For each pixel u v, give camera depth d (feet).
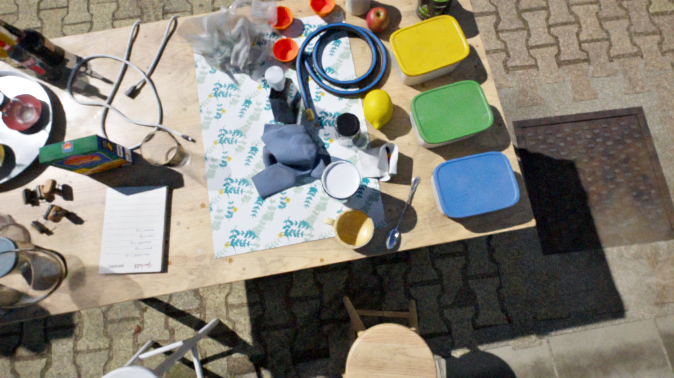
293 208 2.667
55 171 2.760
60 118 2.853
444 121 2.567
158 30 3.010
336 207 2.664
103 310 4.952
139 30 3.012
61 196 2.717
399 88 2.869
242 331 4.872
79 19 5.939
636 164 5.301
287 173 2.624
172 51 2.966
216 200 2.687
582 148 5.364
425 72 2.645
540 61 5.666
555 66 5.644
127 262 2.568
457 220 2.639
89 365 4.804
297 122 2.811
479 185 2.464
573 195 5.216
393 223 2.641
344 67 2.906
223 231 2.637
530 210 2.648
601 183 5.235
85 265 2.606
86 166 2.572
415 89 2.865
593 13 5.839
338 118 2.519
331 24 2.877
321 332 4.861
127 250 2.586
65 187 2.732
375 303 4.929
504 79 5.607
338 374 4.759
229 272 2.582
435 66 2.659
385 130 2.795
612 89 5.555
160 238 2.601
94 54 2.970
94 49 2.980
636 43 5.717
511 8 5.880
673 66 5.628
